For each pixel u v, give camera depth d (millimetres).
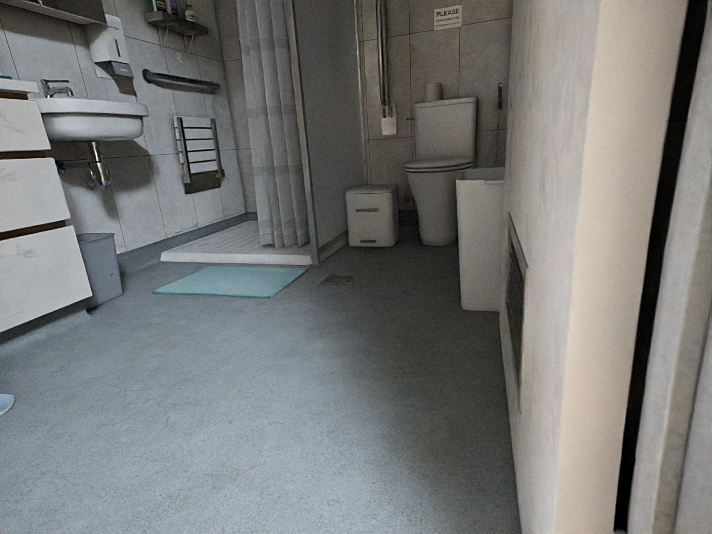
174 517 750
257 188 2297
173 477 840
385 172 2944
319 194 2220
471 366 1147
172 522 741
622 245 304
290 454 873
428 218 2365
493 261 1417
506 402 988
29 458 932
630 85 275
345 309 1594
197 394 1113
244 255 2333
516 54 927
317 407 1019
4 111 1360
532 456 537
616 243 304
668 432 254
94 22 2032
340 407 1012
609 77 277
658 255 583
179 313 1680
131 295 1939
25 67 1820
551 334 406
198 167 2787
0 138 1350
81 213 2058
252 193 3320
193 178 2773
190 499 784
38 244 1460
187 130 2672
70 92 1805
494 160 2705
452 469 805
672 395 247
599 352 331
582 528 381
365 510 731
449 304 1570
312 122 2113
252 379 1163
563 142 368
